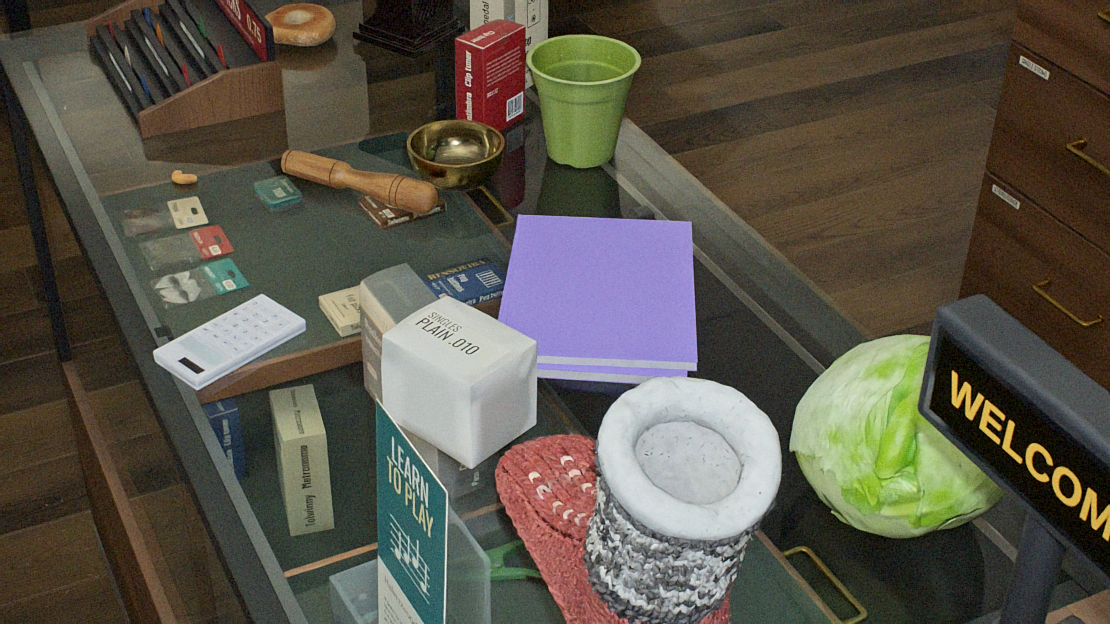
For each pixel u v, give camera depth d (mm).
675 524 874
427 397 1200
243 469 1903
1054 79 2492
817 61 3992
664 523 876
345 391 2058
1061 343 2636
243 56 1725
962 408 759
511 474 1149
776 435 914
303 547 1811
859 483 1078
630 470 884
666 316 1349
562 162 1599
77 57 3943
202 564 1561
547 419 2015
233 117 1673
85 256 1481
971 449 761
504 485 1154
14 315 2997
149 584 1761
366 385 1686
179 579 1764
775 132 3667
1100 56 2388
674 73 3921
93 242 1483
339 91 3808
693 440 966
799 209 3375
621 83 1539
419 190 1497
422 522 913
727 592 992
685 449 974
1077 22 2414
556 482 1117
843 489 1087
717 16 4216
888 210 3377
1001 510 1188
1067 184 2525
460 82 1625
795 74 3927
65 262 3155
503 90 1640
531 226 1469
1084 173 2483
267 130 3636
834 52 4038
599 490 926
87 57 3944
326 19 1830
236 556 1133
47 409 2758
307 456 1762
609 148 1595
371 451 1956
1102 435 678
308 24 1820
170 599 1742
